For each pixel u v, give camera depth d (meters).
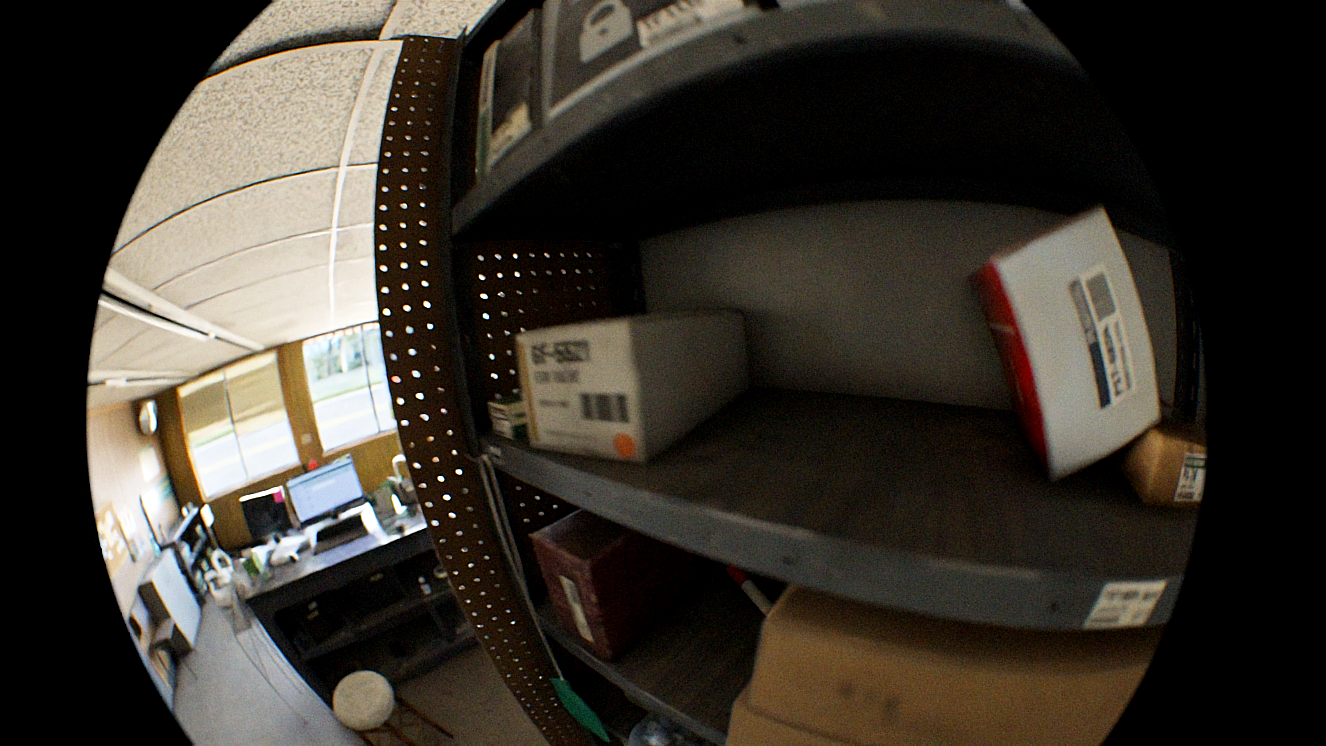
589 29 0.164
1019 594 0.083
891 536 0.141
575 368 0.275
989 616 0.095
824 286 0.384
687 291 0.515
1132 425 0.064
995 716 0.075
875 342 0.362
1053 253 0.094
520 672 0.486
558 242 0.481
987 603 0.096
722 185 0.371
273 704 0.854
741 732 0.211
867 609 0.160
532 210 0.390
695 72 0.122
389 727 0.838
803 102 0.171
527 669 0.497
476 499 0.432
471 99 0.323
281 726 0.725
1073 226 0.074
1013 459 0.170
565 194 0.356
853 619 0.157
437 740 1.105
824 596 0.180
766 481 0.218
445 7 0.249
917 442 0.235
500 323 0.435
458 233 0.331
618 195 0.387
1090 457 0.098
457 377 0.389
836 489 0.194
